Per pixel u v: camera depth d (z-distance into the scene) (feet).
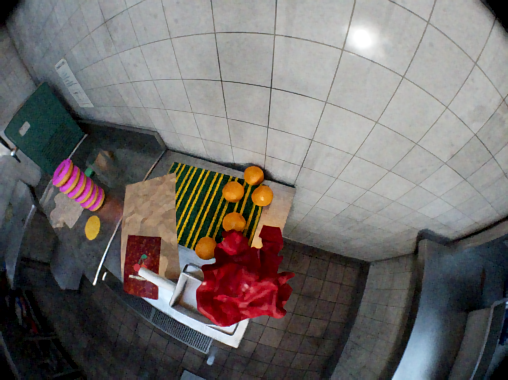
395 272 2.270
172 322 3.042
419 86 0.442
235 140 1.421
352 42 0.462
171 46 0.734
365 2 0.267
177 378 2.257
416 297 0.979
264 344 2.855
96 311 2.849
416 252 1.913
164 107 1.302
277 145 1.291
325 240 2.905
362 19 0.344
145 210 1.568
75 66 0.894
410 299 1.581
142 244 1.410
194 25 0.591
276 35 0.571
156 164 1.878
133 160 1.894
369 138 0.874
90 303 2.927
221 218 1.535
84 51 0.721
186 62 0.838
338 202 1.655
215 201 1.611
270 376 2.410
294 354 2.689
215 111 1.185
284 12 0.451
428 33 0.208
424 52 0.295
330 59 0.586
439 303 0.819
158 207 1.581
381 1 0.224
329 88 0.728
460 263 0.954
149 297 1.186
